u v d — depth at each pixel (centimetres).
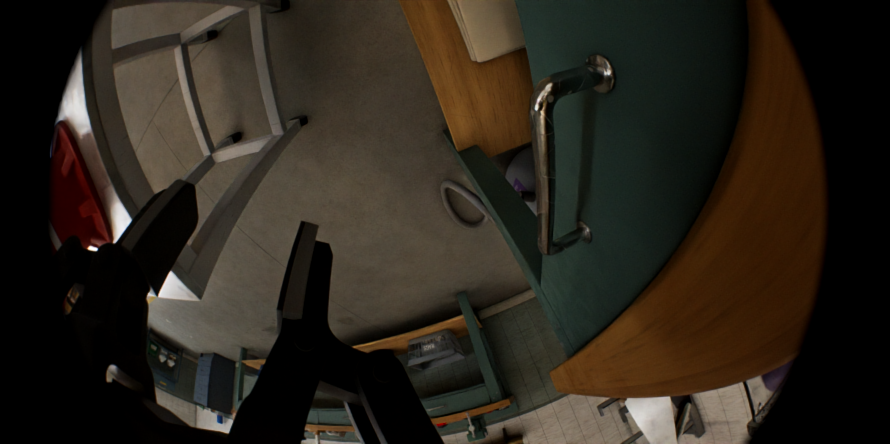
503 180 54.5
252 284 116.0
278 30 48.1
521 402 131.4
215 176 70.0
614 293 12.3
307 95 65.1
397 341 162.4
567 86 6.9
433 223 115.7
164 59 31.9
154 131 45.1
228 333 156.7
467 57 52.7
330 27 53.3
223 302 122.6
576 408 110.7
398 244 119.8
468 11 41.4
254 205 84.4
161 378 105.7
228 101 55.6
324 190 89.7
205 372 165.6
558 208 17.5
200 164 43.0
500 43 47.5
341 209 97.7
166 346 167.6
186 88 33.2
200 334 154.8
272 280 117.3
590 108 9.0
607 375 8.6
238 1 22.5
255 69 53.1
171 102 43.7
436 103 78.4
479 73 56.1
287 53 54.1
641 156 7.0
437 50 50.2
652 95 5.2
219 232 25.4
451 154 93.3
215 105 54.1
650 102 5.4
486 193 53.3
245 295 121.8
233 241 92.5
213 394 146.6
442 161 94.5
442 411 108.4
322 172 84.5
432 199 105.9
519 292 198.3
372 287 140.3
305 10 47.0
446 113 61.8
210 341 168.6
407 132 83.1
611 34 5.4
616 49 5.7
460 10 41.3
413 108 77.8
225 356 205.9
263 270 110.4
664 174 6.1
